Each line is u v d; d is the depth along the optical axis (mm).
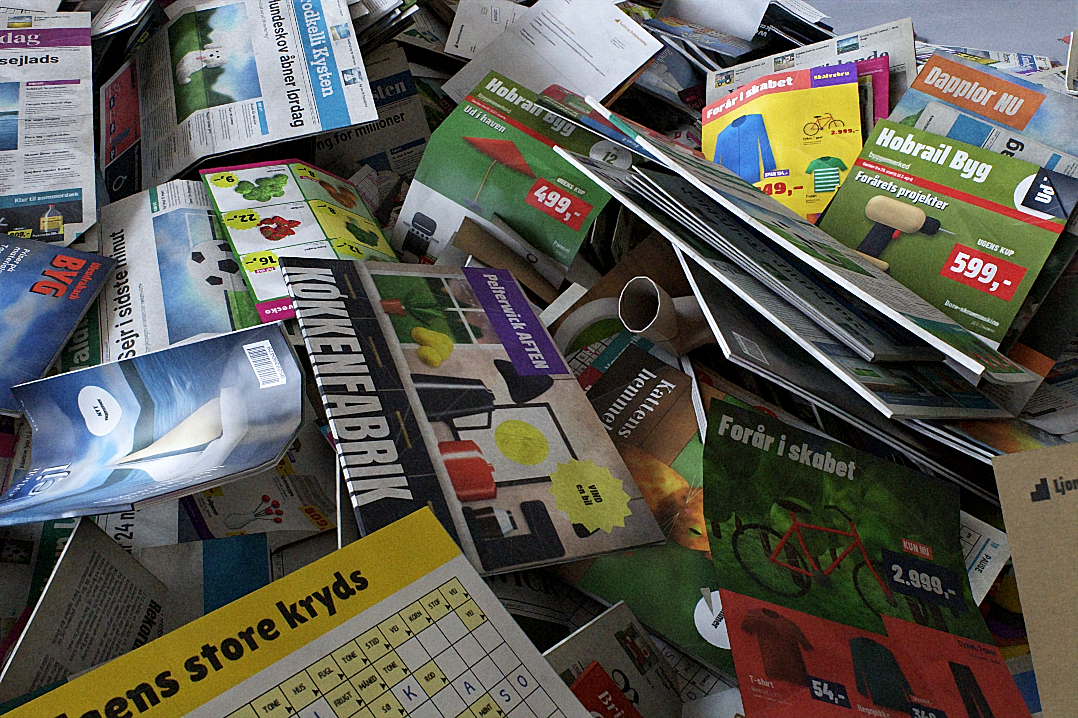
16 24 1028
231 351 565
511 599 519
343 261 642
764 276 683
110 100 1174
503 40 1363
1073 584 249
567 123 991
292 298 588
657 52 1326
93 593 454
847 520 508
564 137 981
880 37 1091
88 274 836
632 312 680
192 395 596
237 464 529
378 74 1231
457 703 375
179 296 824
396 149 1266
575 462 573
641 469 606
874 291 673
